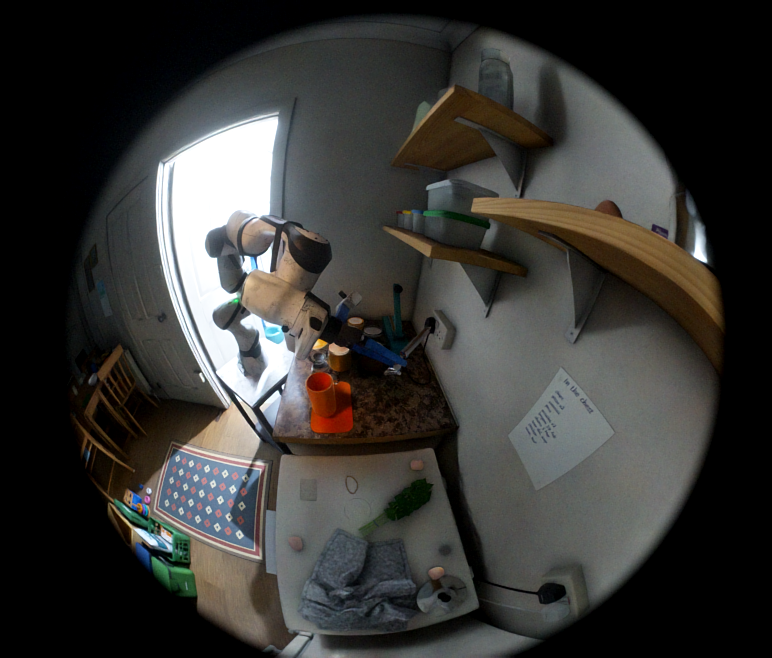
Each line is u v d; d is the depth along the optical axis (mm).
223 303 600
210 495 720
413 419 610
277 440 497
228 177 799
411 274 979
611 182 91
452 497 587
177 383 1090
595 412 181
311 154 537
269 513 345
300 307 321
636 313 119
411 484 470
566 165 155
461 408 598
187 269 767
